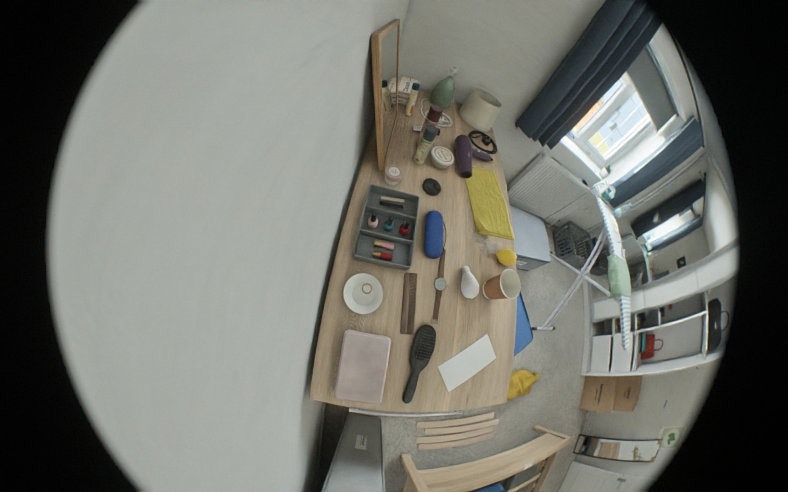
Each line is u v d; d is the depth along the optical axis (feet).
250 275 0.495
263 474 0.398
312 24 0.328
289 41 0.294
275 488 0.457
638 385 1.891
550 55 1.688
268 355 0.659
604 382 3.369
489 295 1.907
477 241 2.214
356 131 1.627
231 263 0.391
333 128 0.963
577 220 5.622
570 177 3.765
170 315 0.186
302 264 1.025
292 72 0.387
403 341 1.701
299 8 0.233
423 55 2.555
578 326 5.065
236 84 0.224
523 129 3.077
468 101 2.834
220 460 0.193
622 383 2.617
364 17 0.628
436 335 1.774
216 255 0.327
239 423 0.361
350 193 2.316
